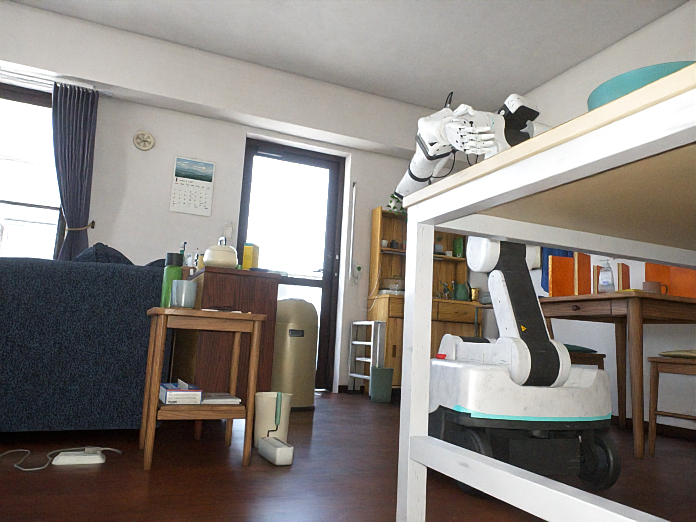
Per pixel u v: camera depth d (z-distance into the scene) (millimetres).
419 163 1684
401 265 4637
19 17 3466
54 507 1253
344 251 4486
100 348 2014
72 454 1686
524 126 1922
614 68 3536
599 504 735
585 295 2549
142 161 3890
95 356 2004
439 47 3722
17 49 3439
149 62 3767
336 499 1437
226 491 1455
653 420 2312
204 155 4078
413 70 4056
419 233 1267
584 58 3760
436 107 4668
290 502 1389
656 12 3214
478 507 1436
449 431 1680
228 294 2211
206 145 4093
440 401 1708
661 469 2051
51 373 1935
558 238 1437
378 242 4412
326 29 3581
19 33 3455
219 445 2041
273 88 4123
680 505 1565
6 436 1991
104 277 2049
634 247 1548
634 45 3410
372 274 4451
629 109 733
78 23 3607
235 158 4173
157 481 1513
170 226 3916
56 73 3528
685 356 2255
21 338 1900
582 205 1214
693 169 943
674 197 1115
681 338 2918
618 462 1625
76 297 1997
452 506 1432
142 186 3870
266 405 2028
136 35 3752
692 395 2829
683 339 2907
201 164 4055
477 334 4458
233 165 4160
